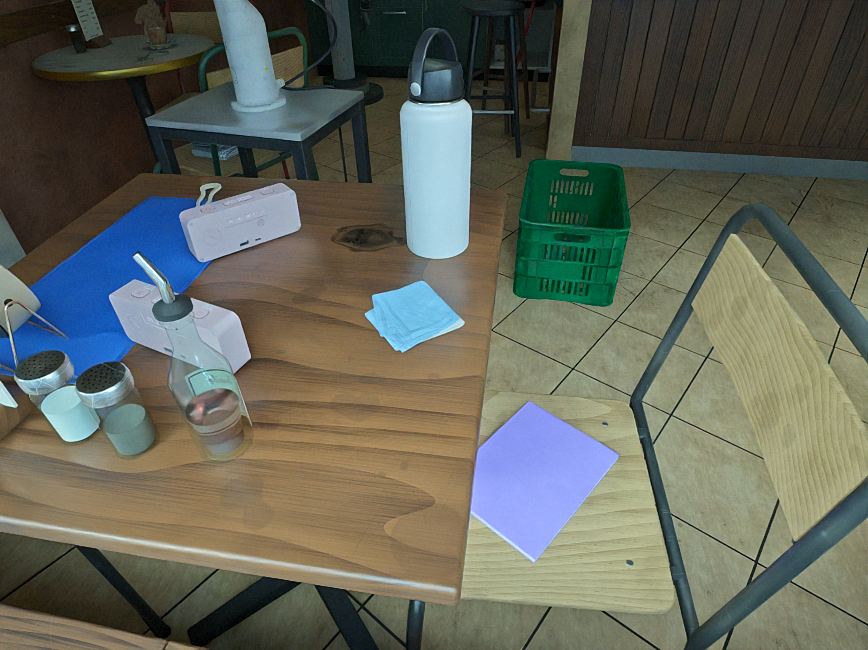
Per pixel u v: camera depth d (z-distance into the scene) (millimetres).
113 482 477
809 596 1102
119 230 843
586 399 936
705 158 2749
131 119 2419
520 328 1808
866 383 1574
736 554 1178
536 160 2157
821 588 1114
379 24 4051
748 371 657
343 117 1261
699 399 1540
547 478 800
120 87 2333
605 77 2596
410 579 404
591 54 2545
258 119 1179
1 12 1773
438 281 714
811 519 499
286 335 633
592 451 837
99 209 906
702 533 1219
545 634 1060
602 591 678
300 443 507
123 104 2361
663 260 2121
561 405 927
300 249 787
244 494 465
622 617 1081
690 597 683
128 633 486
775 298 627
